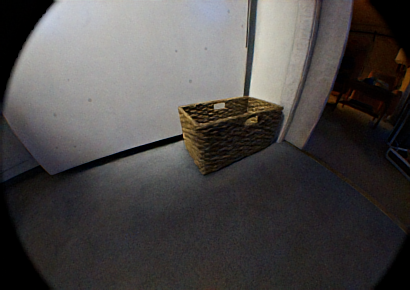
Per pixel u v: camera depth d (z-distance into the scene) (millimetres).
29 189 264
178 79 402
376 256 119
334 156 446
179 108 391
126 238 220
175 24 289
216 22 333
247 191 335
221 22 339
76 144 327
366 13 928
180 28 302
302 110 424
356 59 3203
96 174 384
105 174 386
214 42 376
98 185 341
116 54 263
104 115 339
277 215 268
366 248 145
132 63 301
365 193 267
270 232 236
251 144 432
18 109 149
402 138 312
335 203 268
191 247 218
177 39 320
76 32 168
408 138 296
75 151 335
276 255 195
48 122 235
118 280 146
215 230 249
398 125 314
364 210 225
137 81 339
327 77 296
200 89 465
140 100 379
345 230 200
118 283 141
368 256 129
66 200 272
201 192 336
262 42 426
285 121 468
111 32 221
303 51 298
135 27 245
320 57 288
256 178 374
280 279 156
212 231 247
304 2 206
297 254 188
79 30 170
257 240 225
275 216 267
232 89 537
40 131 227
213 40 370
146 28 261
